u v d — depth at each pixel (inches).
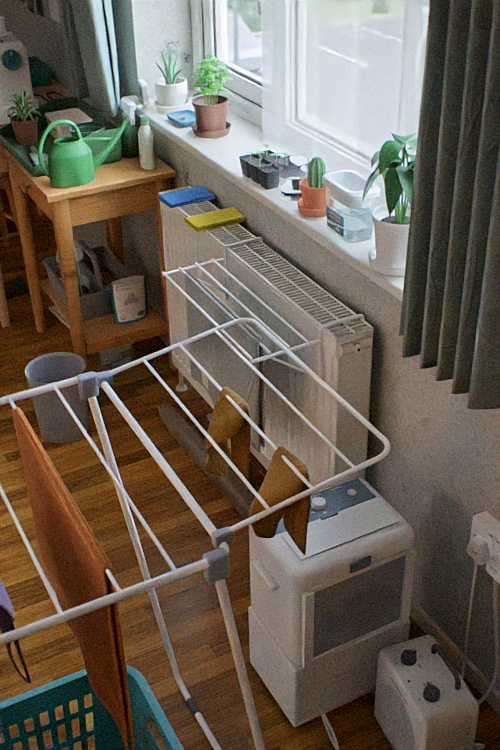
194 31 124.09
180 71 117.54
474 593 85.25
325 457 92.80
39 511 65.01
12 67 132.90
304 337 89.78
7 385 133.59
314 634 78.46
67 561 61.65
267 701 87.86
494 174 58.34
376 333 88.30
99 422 70.36
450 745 77.16
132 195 120.15
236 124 116.00
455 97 59.17
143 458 118.99
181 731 85.29
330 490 82.81
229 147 109.12
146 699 75.78
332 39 89.41
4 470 117.47
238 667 57.98
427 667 79.16
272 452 104.20
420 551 91.89
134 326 130.89
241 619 96.35
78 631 65.83
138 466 117.65
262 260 97.79
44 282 142.56
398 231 78.88
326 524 78.87
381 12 81.83
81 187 115.67
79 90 126.57
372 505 80.76
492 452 77.14
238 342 89.40
